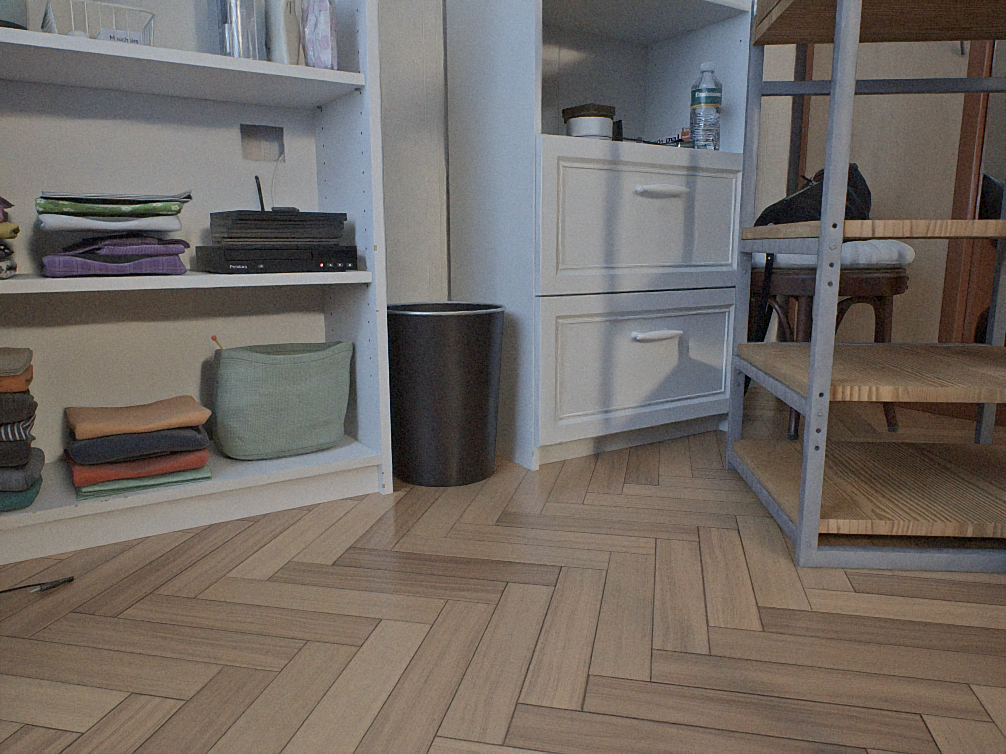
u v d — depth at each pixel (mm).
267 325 1437
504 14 1383
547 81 1715
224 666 787
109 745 663
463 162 1566
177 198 1087
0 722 695
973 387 985
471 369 1327
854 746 660
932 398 991
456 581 985
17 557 1047
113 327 1292
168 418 1127
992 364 1171
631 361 1546
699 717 701
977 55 1771
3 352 1150
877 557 1014
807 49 2144
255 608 913
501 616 892
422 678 765
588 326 1468
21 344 1222
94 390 1291
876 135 2000
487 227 1512
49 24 1055
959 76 1811
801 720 696
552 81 1722
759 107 1340
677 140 1656
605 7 1562
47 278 1024
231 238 1181
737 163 1614
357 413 1391
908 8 1115
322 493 1284
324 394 1307
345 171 1316
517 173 1401
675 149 1509
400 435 1370
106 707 718
